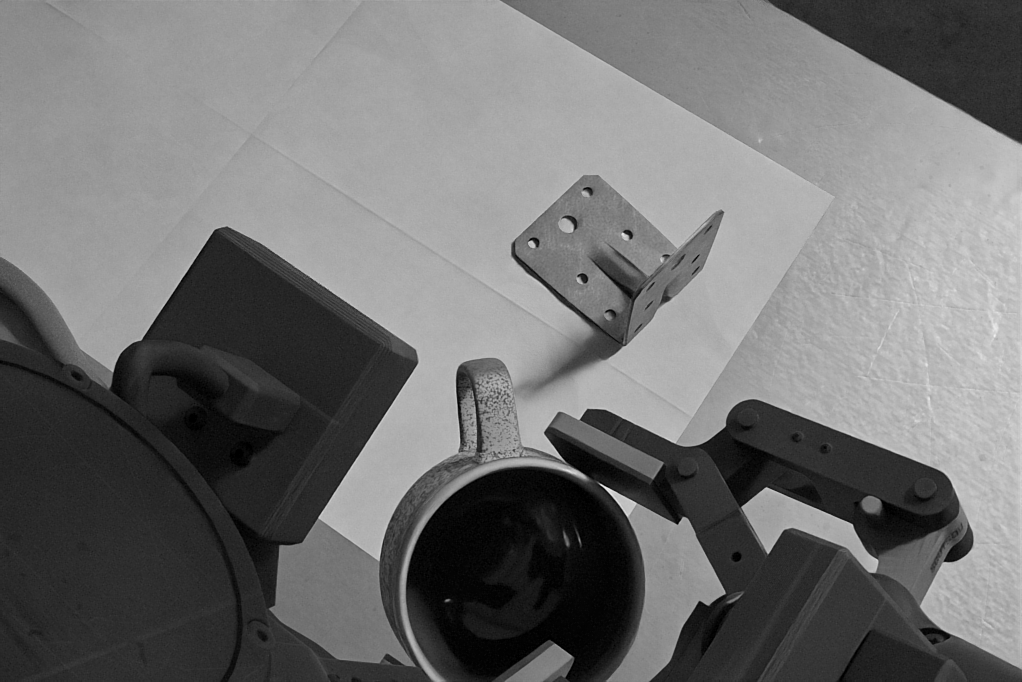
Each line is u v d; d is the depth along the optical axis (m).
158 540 0.179
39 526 0.167
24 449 0.175
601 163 0.744
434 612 0.442
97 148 0.750
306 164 0.745
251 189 0.740
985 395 0.694
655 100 0.758
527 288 0.717
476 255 0.725
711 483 0.389
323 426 0.238
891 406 0.693
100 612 0.164
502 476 0.447
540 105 0.757
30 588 0.159
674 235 0.728
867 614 0.279
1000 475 0.679
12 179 0.743
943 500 0.362
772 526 0.671
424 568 0.443
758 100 0.758
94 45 0.774
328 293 0.250
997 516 0.672
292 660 0.289
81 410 0.187
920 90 0.760
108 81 0.765
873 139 0.749
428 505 0.403
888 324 0.709
